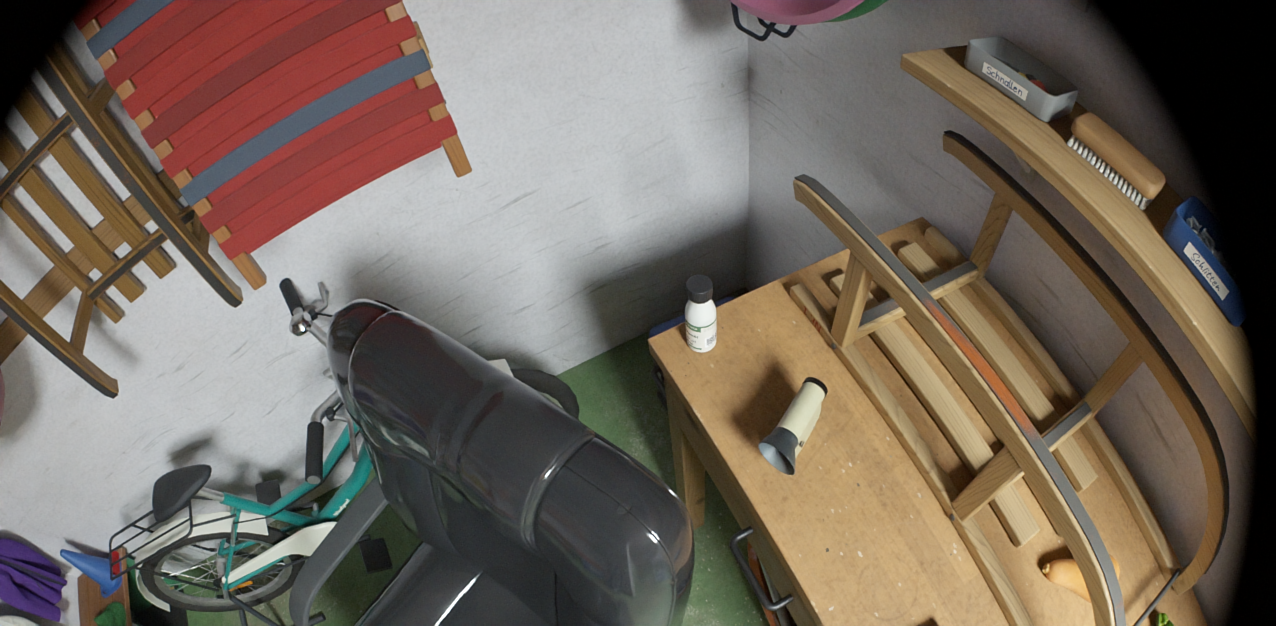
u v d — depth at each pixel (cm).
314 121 59.5
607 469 48.2
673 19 98.1
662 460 163.7
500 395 50.5
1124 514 58.9
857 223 60.7
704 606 143.7
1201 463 46.5
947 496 64.8
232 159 57.6
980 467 65.4
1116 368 54.9
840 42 82.5
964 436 67.8
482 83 96.2
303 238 105.9
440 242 123.7
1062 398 68.2
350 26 52.6
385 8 52.4
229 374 122.8
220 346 115.3
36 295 75.2
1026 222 66.5
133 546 150.2
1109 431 65.2
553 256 142.0
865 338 79.4
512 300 148.5
